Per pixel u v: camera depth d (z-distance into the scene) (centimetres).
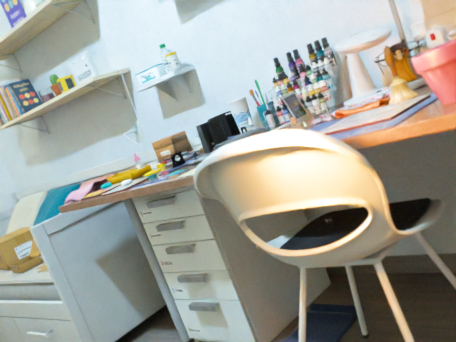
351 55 192.4
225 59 246.6
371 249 130.0
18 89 337.2
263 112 218.7
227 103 255.4
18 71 367.2
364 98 186.6
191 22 252.0
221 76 251.8
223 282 203.9
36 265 289.3
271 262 216.4
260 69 235.8
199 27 249.9
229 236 203.1
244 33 234.5
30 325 276.5
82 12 301.0
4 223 419.9
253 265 209.3
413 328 182.4
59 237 243.1
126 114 308.7
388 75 199.3
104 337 250.6
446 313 184.1
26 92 339.7
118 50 292.9
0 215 418.3
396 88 157.3
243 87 245.6
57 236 242.5
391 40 194.0
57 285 238.9
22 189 422.4
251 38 233.0
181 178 175.6
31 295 270.7
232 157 133.3
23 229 329.3
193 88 266.5
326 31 209.0
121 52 291.9
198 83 263.1
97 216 257.2
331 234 154.6
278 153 124.6
